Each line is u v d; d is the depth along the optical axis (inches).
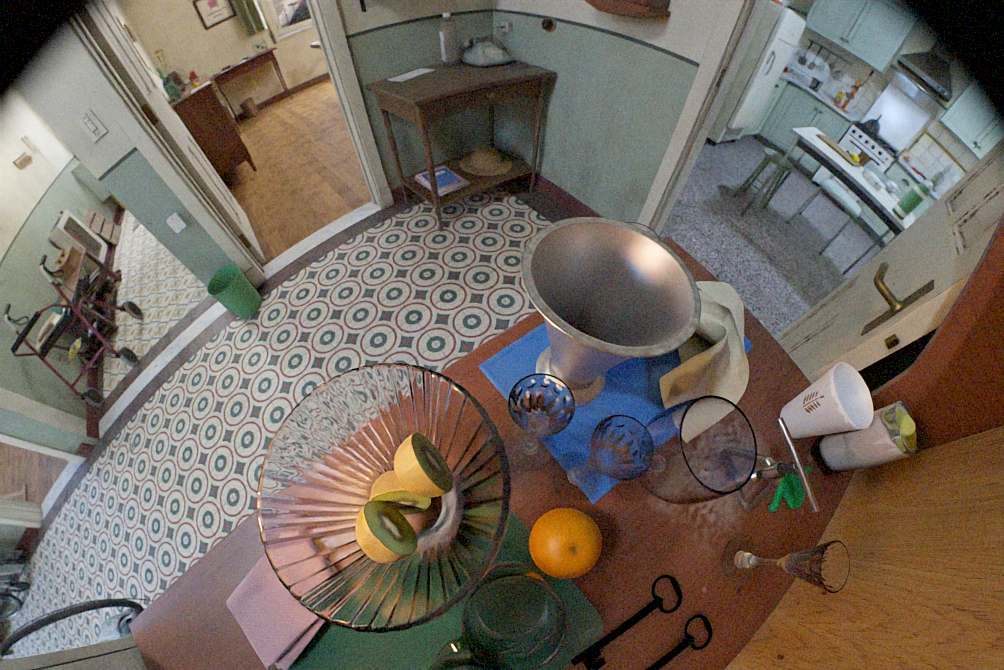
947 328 5.92
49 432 36.47
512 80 37.06
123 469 47.91
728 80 23.68
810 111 60.78
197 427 50.58
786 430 9.58
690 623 11.72
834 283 62.77
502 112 56.12
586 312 12.57
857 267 66.56
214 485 47.35
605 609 12.08
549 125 50.63
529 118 52.56
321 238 63.80
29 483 45.76
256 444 49.54
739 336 13.65
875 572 7.83
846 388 11.21
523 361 15.21
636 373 15.04
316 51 93.25
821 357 16.94
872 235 73.14
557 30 31.37
